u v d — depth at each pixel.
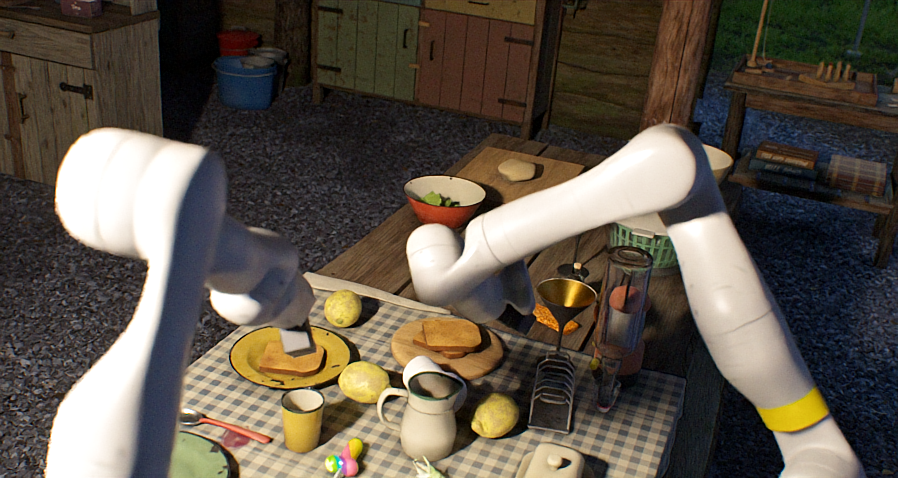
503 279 1.326
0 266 3.601
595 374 1.808
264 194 4.429
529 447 1.607
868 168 4.312
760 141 5.839
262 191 4.465
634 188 1.031
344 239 4.056
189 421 1.592
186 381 1.704
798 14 9.624
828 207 4.885
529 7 5.033
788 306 3.833
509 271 1.327
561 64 5.577
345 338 1.883
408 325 1.913
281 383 1.687
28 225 3.939
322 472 1.505
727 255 1.062
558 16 5.385
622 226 2.229
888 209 4.128
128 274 3.605
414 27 5.328
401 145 5.217
